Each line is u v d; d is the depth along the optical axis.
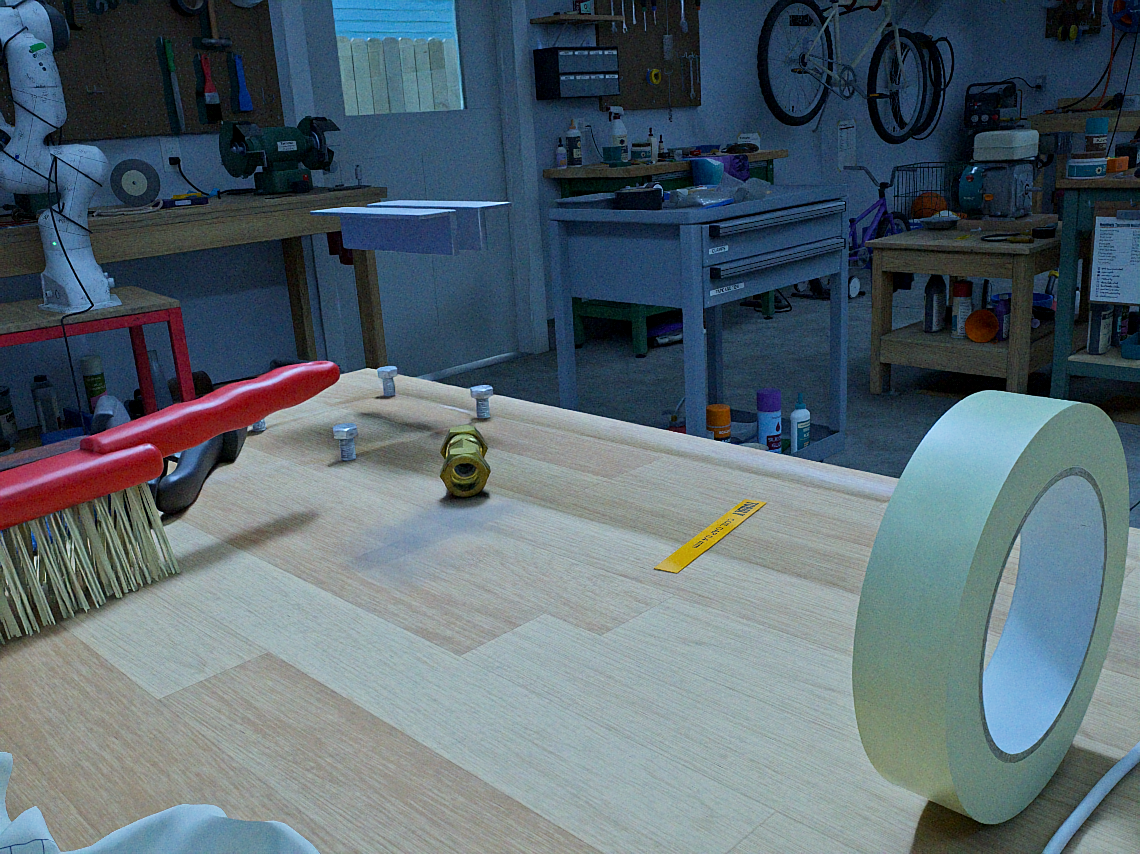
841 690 0.362
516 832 0.301
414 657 0.403
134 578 0.494
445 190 4.686
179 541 0.536
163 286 3.764
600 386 4.414
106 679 0.402
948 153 7.723
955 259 3.664
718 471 0.586
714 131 5.794
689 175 4.855
